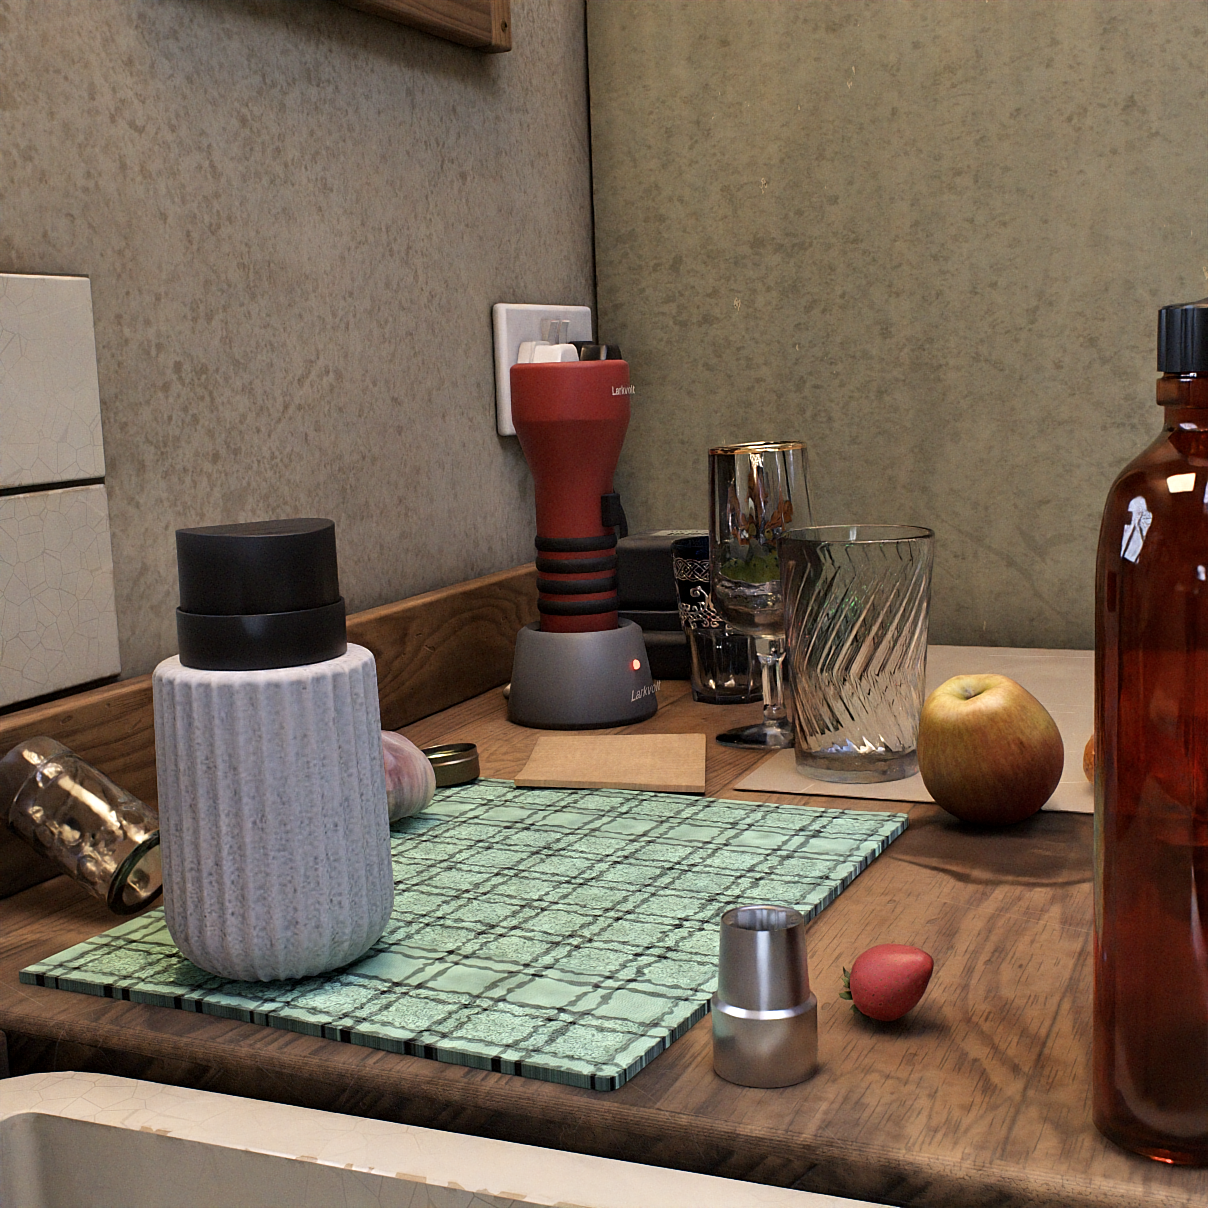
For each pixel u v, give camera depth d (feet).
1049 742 2.284
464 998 1.749
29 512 2.262
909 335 3.758
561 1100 1.537
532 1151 1.518
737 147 3.850
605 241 4.011
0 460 2.209
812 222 3.807
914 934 1.930
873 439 3.826
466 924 1.980
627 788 2.576
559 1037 1.639
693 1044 1.644
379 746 1.840
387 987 1.788
